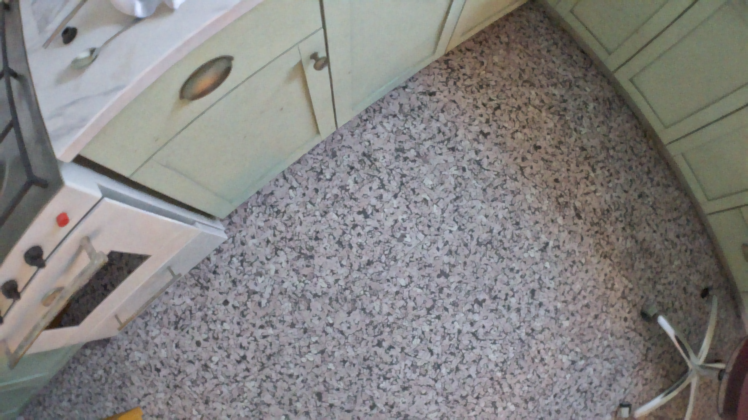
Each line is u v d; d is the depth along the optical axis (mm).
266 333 1217
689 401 1085
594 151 1356
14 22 460
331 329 1228
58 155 393
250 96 722
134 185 696
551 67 1400
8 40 453
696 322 1274
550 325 1255
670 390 1091
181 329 1204
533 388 1221
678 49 947
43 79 407
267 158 1046
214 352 1199
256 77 666
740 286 1177
